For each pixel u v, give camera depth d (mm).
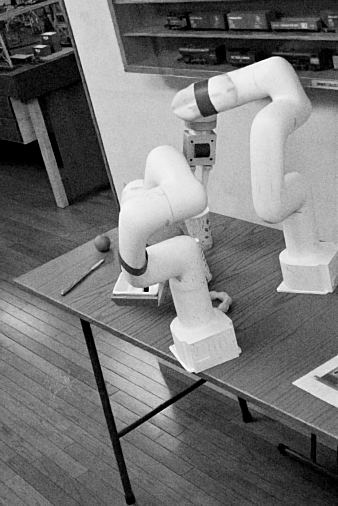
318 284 2104
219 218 2669
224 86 1989
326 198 2312
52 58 5122
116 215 5015
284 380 1825
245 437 2925
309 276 2106
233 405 3102
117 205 3212
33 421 3303
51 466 3026
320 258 2113
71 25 2948
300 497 2609
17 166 6335
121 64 2810
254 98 2004
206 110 2020
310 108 1976
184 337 1924
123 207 1704
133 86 2809
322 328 1972
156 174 1748
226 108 2016
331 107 2157
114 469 2931
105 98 2975
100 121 3067
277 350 1934
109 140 3074
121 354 3599
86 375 3514
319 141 2241
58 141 5174
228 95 1992
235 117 2468
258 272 2290
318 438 2809
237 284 2256
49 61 5004
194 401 3179
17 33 6296
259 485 2697
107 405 2621
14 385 3573
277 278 2236
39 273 2608
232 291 2228
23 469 3047
